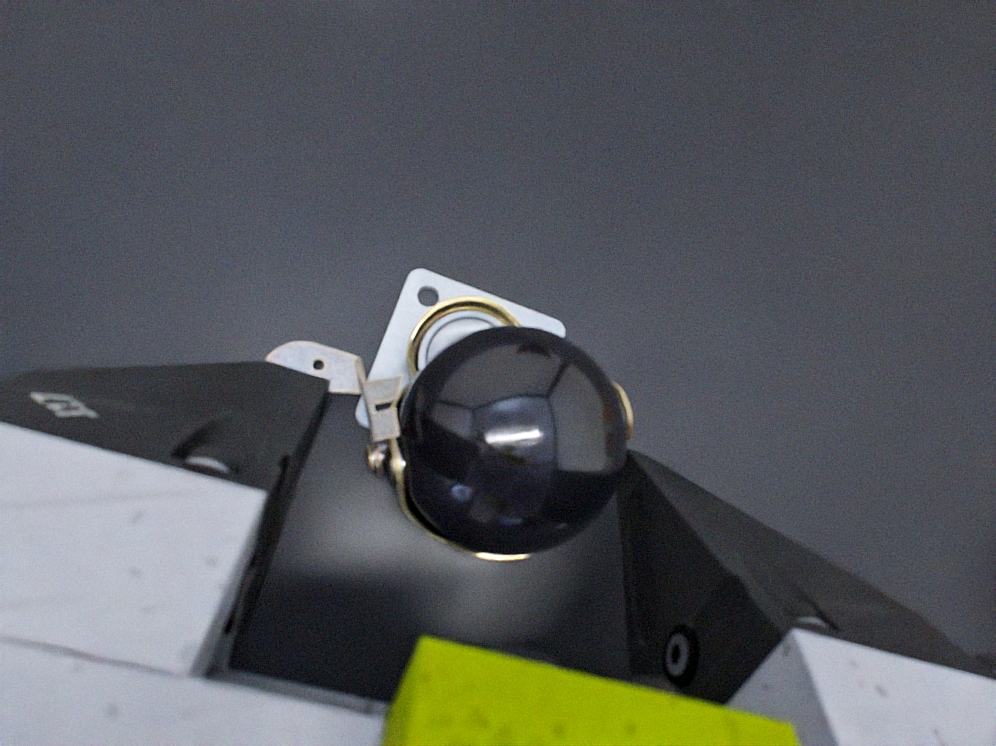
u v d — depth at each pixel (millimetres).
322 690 71
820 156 189
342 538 151
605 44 185
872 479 174
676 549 109
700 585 99
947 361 184
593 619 157
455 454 109
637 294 173
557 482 108
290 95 169
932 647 90
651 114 183
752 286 179
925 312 185
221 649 74
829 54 196
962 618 171
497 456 107
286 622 147
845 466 173
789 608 88
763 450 171
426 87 175
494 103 177
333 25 174
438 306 149
